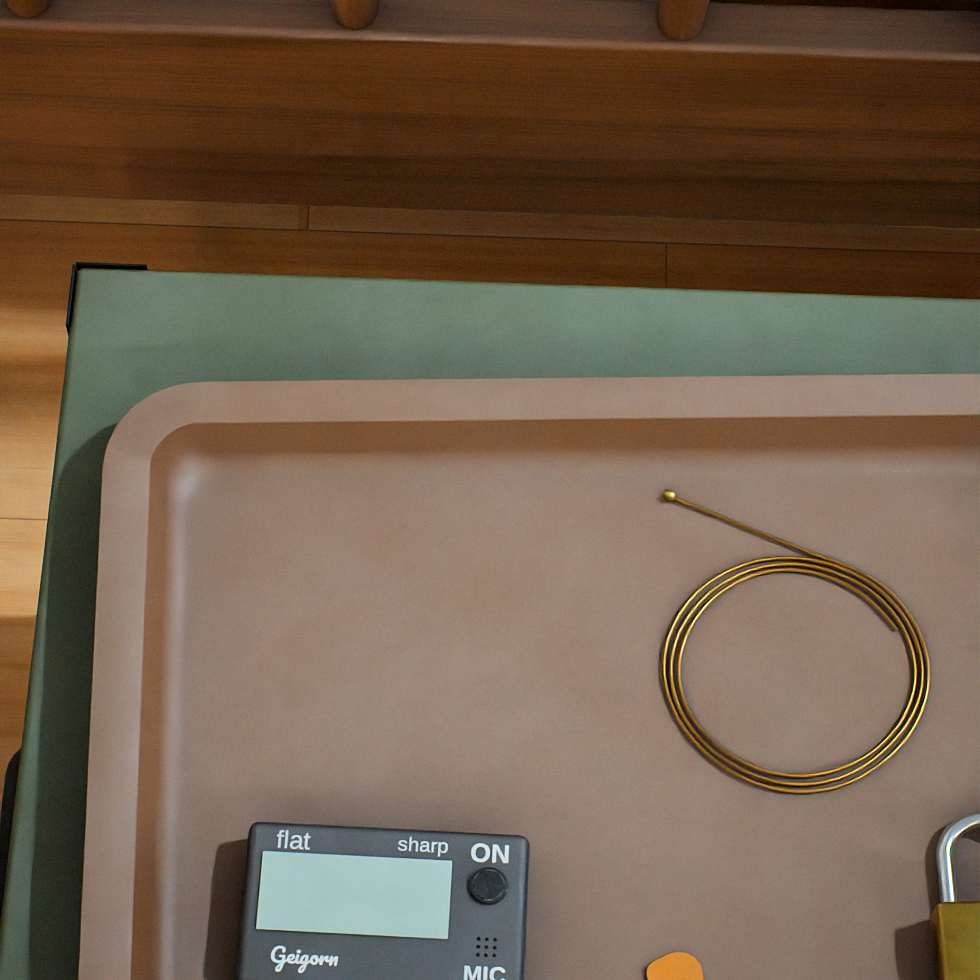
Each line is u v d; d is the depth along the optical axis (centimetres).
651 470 111.9
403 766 106.0
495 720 106.9
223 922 103.0
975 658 108.4
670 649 108.4
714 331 115.3
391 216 158.7
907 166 130.2
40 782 105.8
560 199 133.6
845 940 103.1
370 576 109.6
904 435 111.6
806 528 110.9
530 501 111.2
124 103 127.7
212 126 129.1
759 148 129.3
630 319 115.5
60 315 155.4
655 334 115.2
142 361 114.3
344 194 133.8
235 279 116.1
